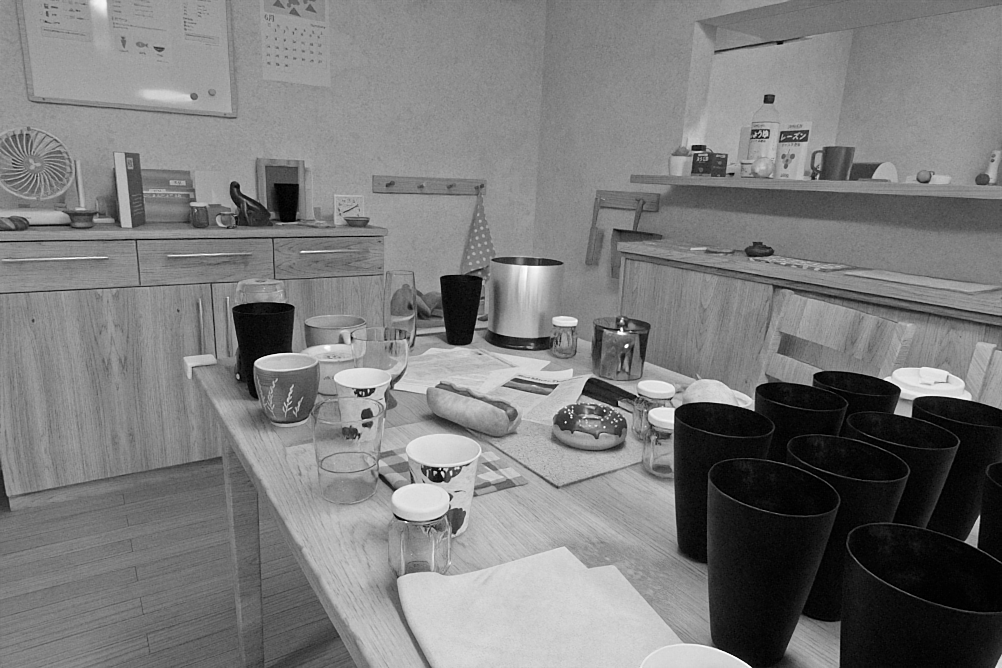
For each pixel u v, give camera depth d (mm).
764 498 519
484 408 876
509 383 1120
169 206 2194
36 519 1914
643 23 2488
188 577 1678
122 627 1488
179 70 2223
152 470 2145
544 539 648
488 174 2999
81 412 1947
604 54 2681
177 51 2207
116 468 2037
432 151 2818
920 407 697
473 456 662
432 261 2944
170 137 2262
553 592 558
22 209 1938
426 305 2767
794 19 2206
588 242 2766
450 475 615
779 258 1959
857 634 385
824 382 778
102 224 2042
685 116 2370
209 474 2238
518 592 557
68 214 1880
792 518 430
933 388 765
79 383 1927
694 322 2086
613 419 861
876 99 4193
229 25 2270
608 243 2776
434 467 611
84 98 2096
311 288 2248
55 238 1804
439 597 540
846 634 397
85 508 1986
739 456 566
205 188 2111
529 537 650
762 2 2065
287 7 2368
